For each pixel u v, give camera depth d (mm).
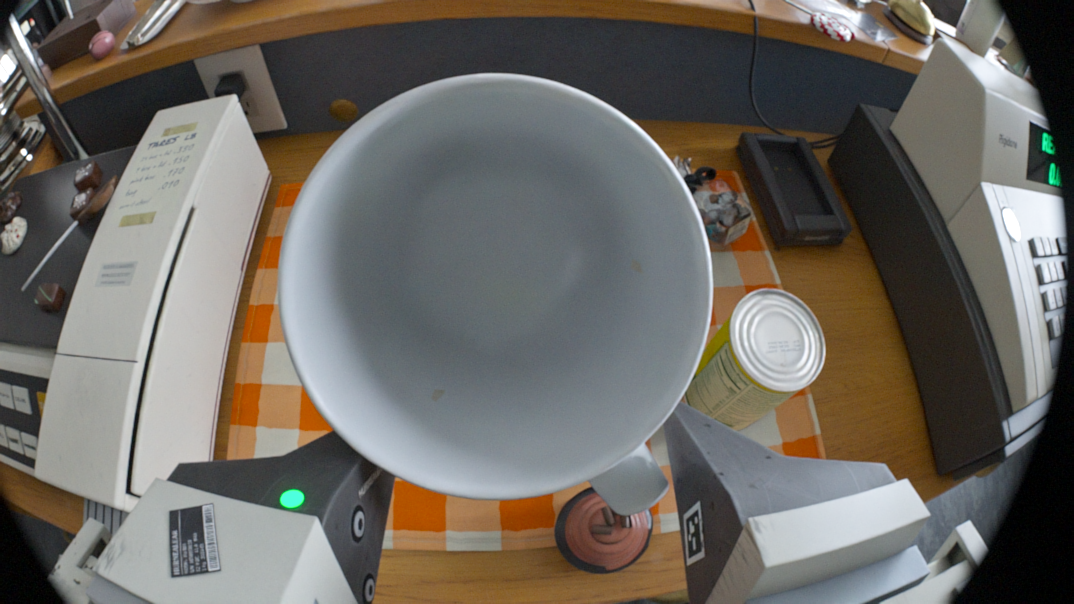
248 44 402
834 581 58
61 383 239
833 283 441
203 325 341
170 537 59
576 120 95
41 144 467
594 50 480
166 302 293
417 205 166
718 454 92
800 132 570
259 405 371
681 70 500
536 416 124
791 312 310
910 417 356
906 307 394
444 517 330
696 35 459
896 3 434
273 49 444
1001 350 267
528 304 177
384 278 155
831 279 444
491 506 335
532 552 317
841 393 376
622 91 527
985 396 266
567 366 147
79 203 334
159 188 336
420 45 465
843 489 70
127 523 59
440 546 317
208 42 389
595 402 116
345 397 98
